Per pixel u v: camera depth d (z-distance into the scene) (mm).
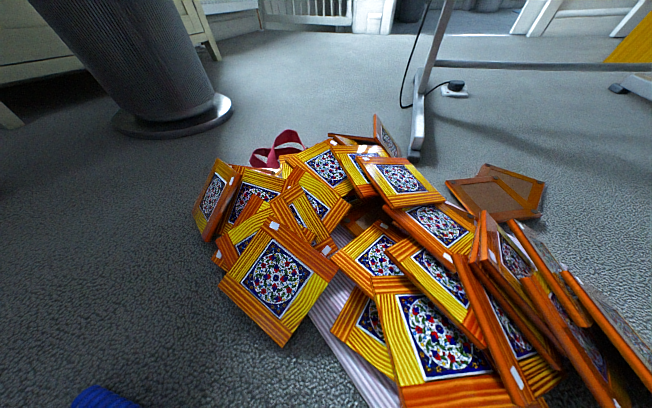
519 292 173
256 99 696
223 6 1266
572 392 196
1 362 212
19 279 267
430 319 182
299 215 254
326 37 1516
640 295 257
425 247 216
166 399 190
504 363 144
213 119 542
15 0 506
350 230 277
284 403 187
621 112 600
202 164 439
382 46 1296
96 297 251
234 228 248
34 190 378
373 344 200
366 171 274
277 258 224
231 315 236
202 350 214
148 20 402
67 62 582
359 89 768
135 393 193
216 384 196
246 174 285
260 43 1346
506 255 205
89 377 202
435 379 154
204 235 272
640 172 417
